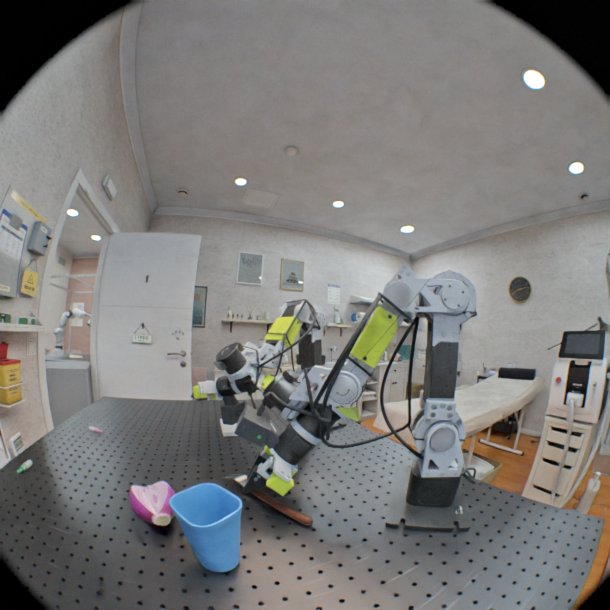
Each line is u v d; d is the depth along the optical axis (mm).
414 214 2681
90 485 223
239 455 470
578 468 546
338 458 482
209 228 2747
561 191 1191
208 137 1399
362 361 322
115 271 1444
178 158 1588
